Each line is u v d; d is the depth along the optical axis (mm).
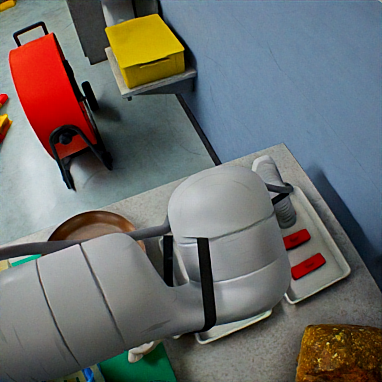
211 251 180
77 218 585
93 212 586
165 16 1543
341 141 612
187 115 1930
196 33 1204
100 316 140
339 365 363
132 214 611
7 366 120
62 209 1634
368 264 651
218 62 1110
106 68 2295
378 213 567
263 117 937
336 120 602
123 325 145
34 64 1191
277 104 821
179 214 188
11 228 1590
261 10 691
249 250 178
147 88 1372
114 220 586
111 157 1756
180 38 1447
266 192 195
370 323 461
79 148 1508
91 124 1805
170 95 2055
